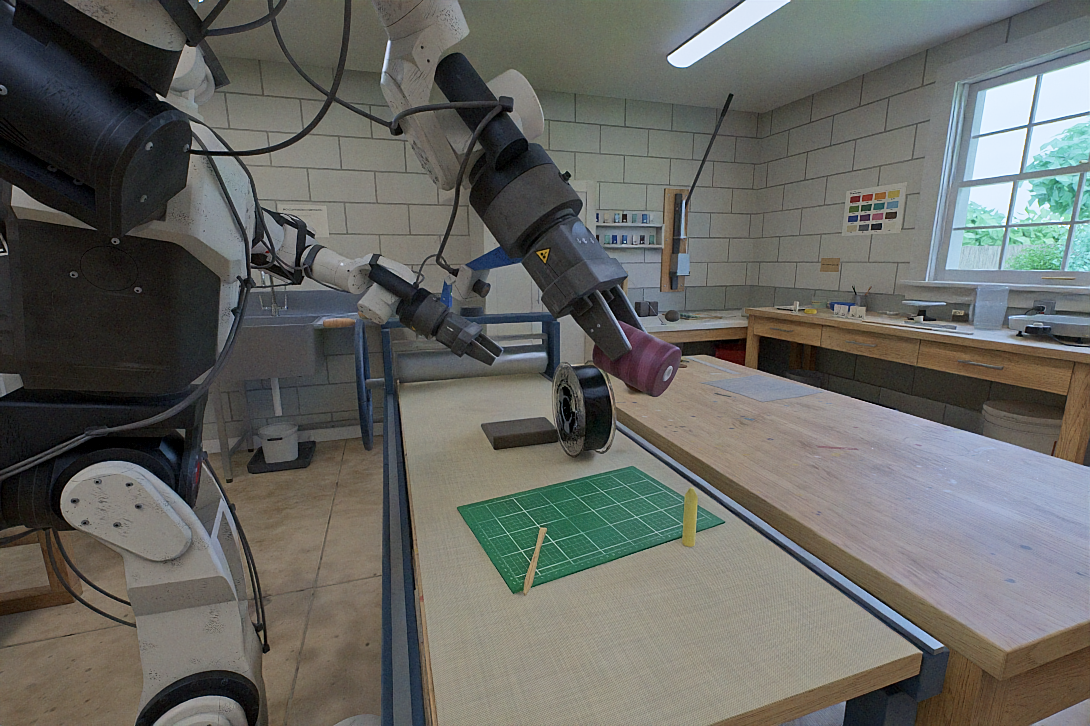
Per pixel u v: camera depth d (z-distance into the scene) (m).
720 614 0.569
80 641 1.641
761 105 3.856
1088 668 0.641
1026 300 2.461
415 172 3.319
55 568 0.654
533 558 0.663
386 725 0.448
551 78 3.258
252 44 2.723
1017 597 0.595
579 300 0.425
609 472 0.943
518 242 0.449
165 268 0.515
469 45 2.751
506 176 0.431
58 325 0.493
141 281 0.510
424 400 1.448
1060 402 2.375
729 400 1.430
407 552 0.714
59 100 0.355
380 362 3.486
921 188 2.900
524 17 2.437
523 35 2.632
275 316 3.132
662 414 1.305
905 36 2.669
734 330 3.575
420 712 0.461
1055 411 2.177
